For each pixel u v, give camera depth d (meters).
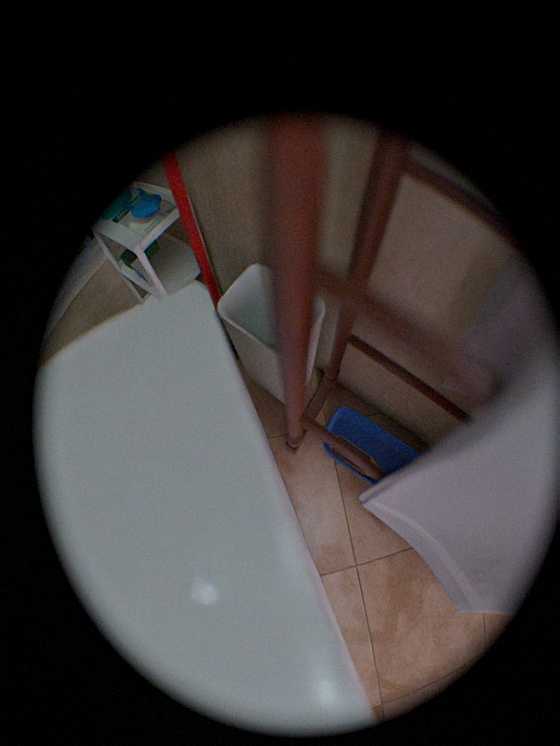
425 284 0.329
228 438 0.179
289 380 0.276
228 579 0.155
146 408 0.183
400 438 0.669
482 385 0.131
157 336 0.200
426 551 0.439
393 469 0.640
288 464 0.642
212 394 0.188
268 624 0.148
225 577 0.155
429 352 0.137
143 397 0.185
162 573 0.153
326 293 0.150
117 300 0.656
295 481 0.631
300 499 0.620
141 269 0.543
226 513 0.165
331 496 0.624
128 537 0.158
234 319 0.535
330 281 0.145
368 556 0.589
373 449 0.653
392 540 0.600
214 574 0.155
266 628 0.147
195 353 0.196
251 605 0.151
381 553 0.591
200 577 0.154
